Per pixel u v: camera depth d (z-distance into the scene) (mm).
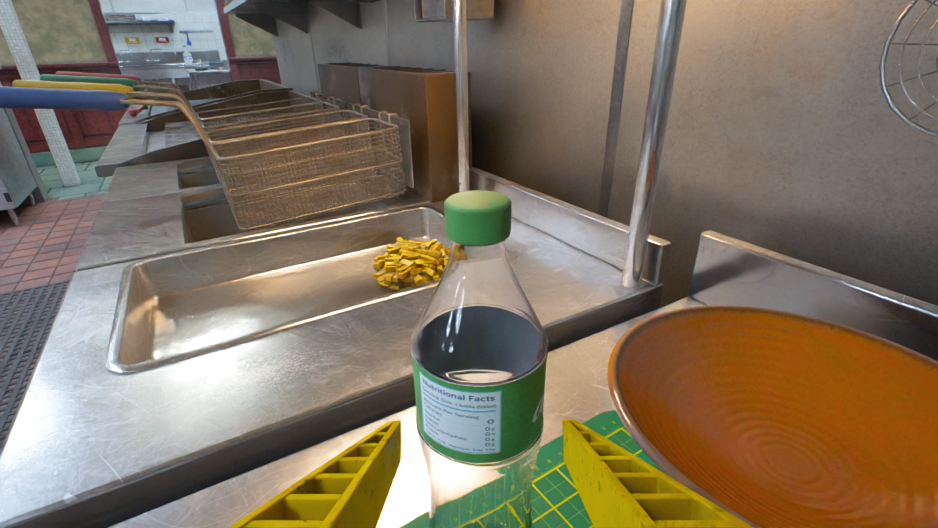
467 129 917
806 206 566
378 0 1474
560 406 439
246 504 353
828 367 412
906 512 308
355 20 1666
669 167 717
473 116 1167
